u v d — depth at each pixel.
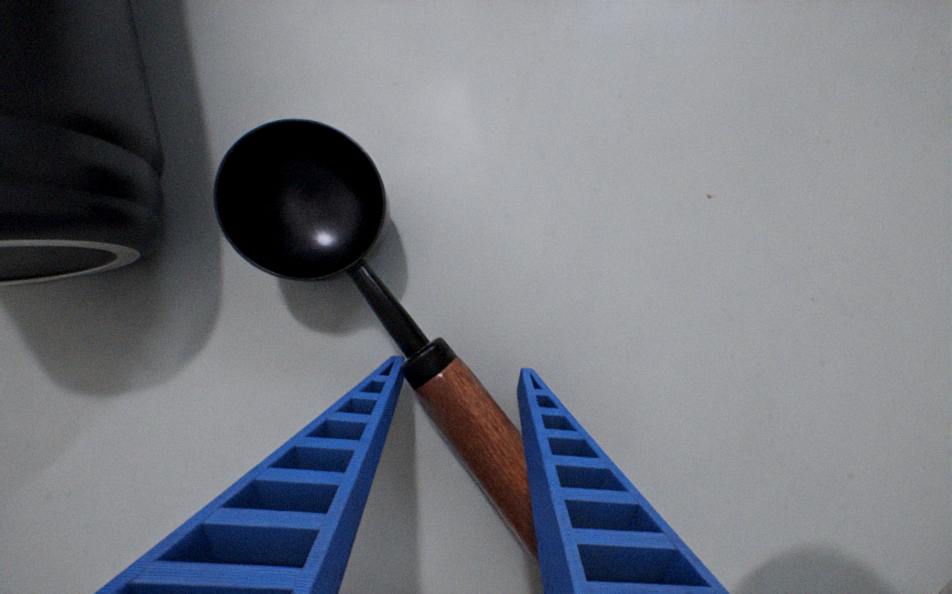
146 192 0.093
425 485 0.119
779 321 0.133
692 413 0.128
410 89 0.128
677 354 0.129
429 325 0.123
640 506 0.068
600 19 0.135
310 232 0.119
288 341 0.119
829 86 0.141
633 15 0.137
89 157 0.079
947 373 0.137
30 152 0.070
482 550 0.119
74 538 0.110
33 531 0.110
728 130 0.136
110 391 0.114
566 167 0.130
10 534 0.109
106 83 0.083
